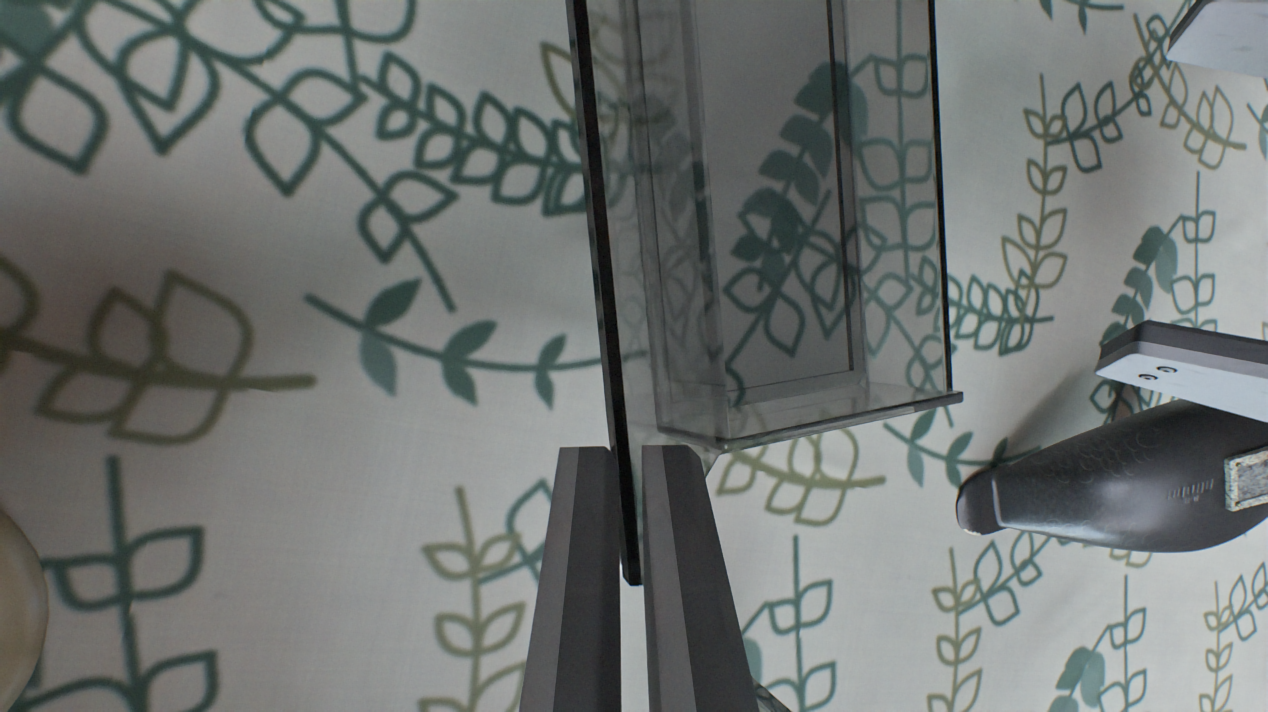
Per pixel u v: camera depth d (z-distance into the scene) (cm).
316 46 18.6
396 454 20.0
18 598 15.9
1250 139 38.5
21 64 16.0
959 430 29.9
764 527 25.7
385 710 20.2
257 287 18.3
